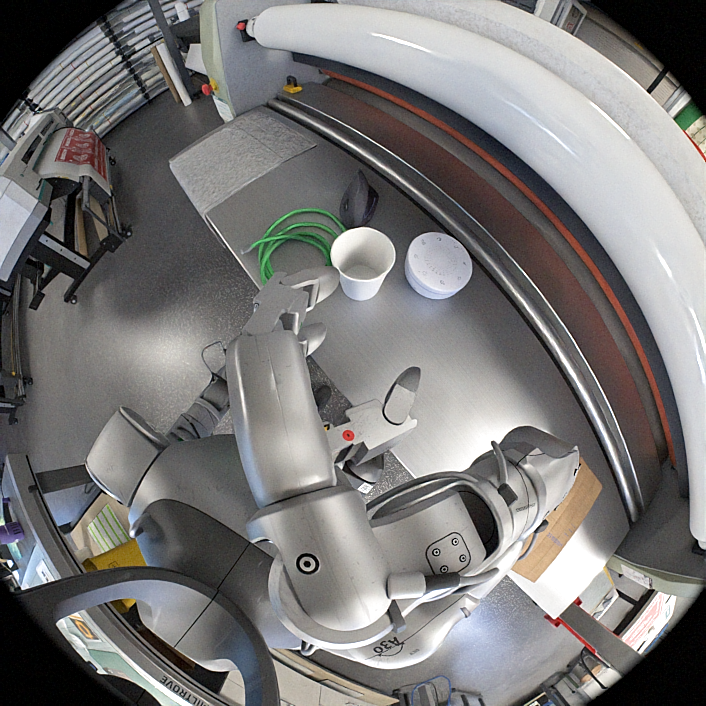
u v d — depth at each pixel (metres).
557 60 0.118
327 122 0.493
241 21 0.208
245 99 0.464
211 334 1.290
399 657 0.095
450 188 0.426
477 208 0.419
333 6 0.139
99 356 1.252
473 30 0.161
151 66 1.383
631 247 0.136
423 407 0.361
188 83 1.568
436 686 0.799
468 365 0.372
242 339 0.110
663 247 0.103
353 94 0.512
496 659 0.850
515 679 0.720
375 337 0.377
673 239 0.091
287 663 0.761
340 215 0.397
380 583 0.067
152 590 0.055
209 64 0.317
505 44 0.154
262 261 0.379
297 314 0.140
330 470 0.100
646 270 0.131
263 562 0.120
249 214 0.414
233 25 0.215
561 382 0.369
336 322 0.380
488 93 0.146
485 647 0.902
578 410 0.360
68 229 1.083
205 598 0.065
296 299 0.147
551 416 0.359
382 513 0.104
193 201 0.425
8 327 1.269
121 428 0.150
